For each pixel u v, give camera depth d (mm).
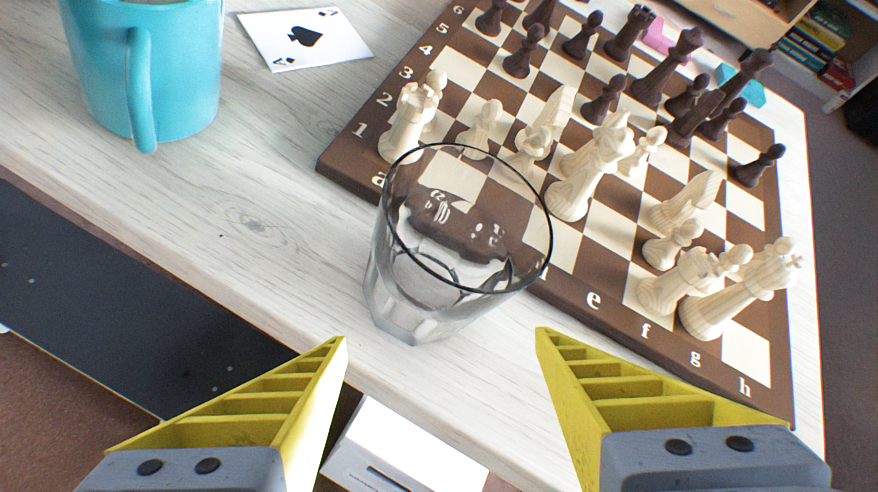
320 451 133
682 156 474
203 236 292
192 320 924
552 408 307
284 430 109
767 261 311
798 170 562
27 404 851
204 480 93
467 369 302
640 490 89
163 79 274
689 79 560
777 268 307
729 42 2621
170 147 316
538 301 346
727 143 514
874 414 1512
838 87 2543
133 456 101
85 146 298
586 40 491
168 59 266
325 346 164
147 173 302
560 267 351
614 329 340
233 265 289
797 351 405
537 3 538
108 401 893
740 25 2378
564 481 285
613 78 426
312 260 307
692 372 341
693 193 379
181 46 264
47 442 833
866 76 2497
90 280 903
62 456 830
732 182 479
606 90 434
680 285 336
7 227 901
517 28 498
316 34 413
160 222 288
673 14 2569
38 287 869
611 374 137
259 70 375
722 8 2363
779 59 2600
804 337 417
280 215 316
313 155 349
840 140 2449
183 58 271
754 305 396
